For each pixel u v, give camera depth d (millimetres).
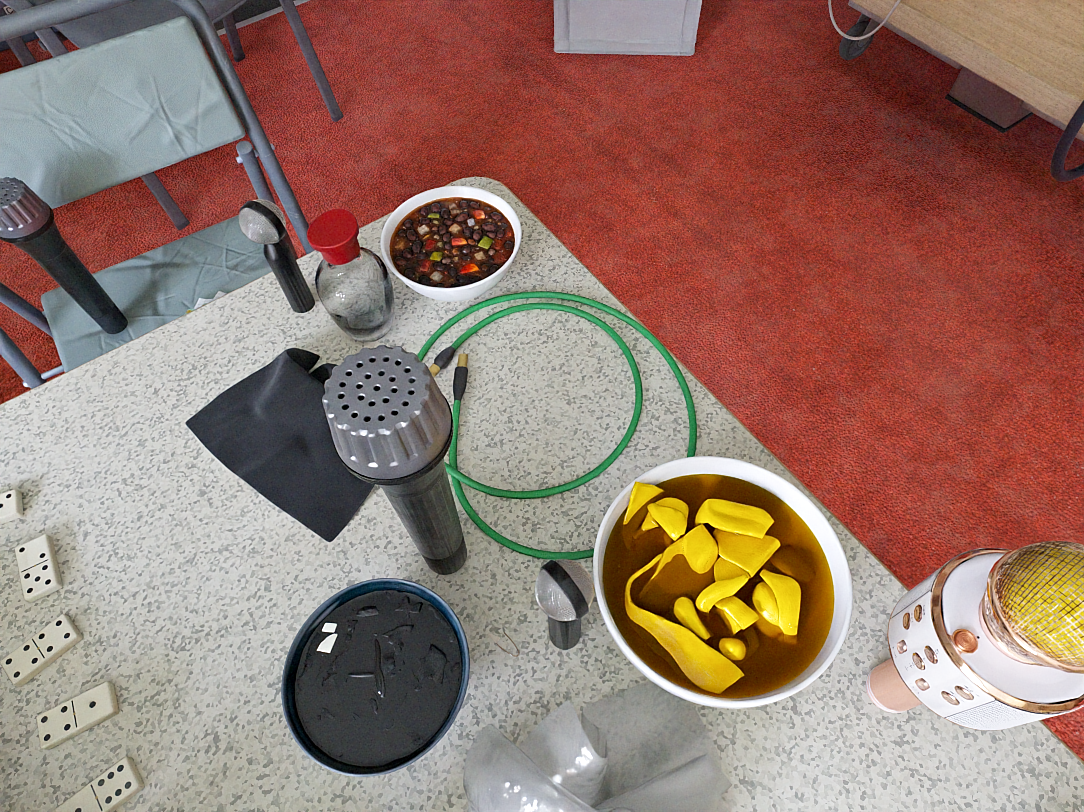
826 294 1630
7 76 859
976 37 1478
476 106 2003
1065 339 1547
